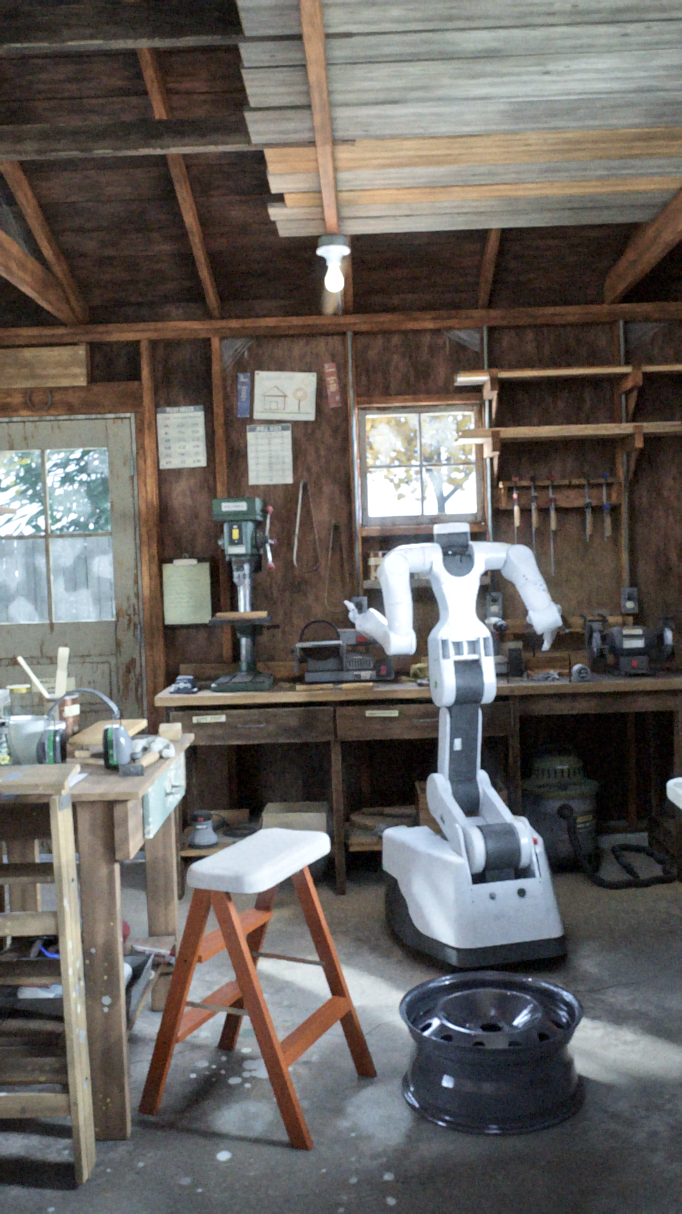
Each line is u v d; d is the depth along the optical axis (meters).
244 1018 3.308
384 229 4.133
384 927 4.062
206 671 5.005
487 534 4.978
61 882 2.465
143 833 2.748
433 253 4.715
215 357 4.961
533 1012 2.833
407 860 3.799
